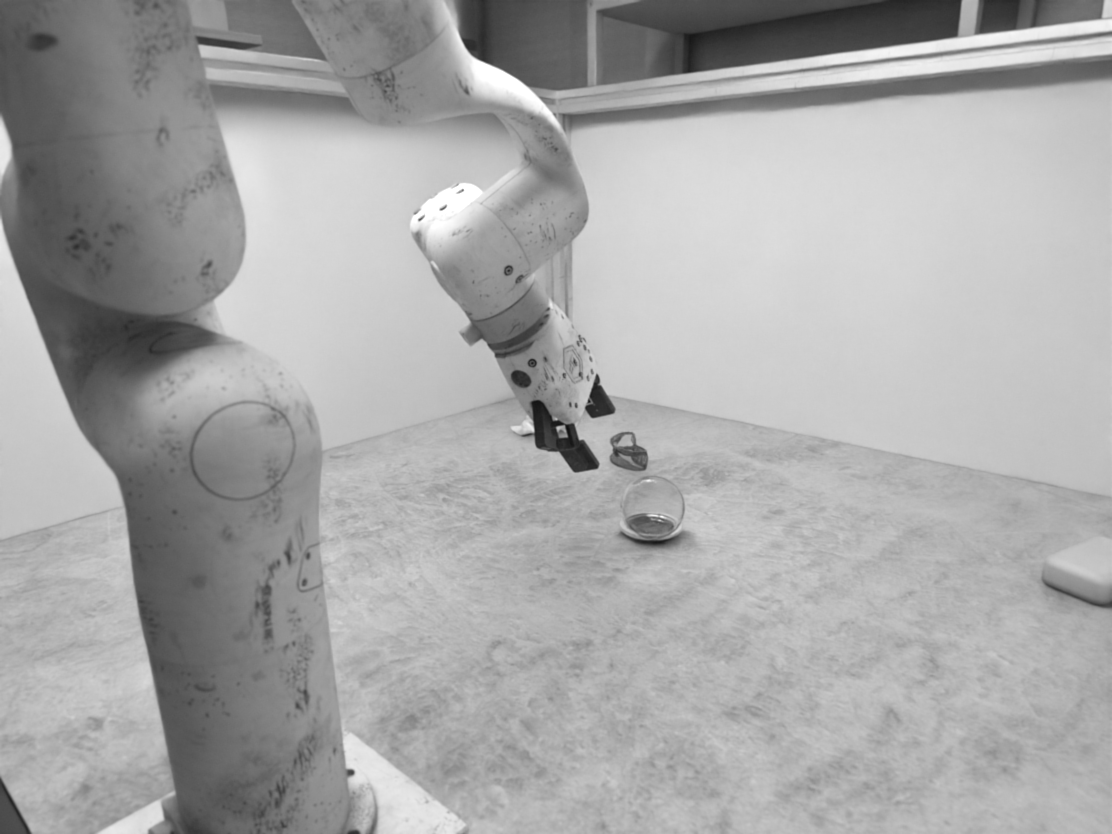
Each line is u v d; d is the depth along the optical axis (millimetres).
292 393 377
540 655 680
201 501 356
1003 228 1020
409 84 478
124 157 314
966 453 1116
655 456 1188
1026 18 1401
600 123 1417
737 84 1182
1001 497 1013
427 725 592
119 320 428
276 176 1095
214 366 355
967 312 1073
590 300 1530
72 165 311
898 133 1080
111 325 427
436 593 788
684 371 1417
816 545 883
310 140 1122
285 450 374
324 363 1208
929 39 1540
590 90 1367
